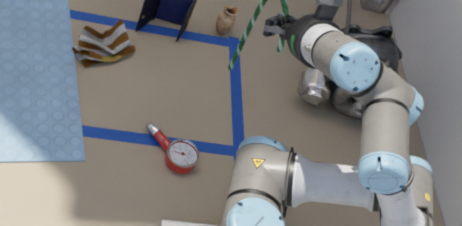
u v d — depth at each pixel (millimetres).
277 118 1472
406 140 901
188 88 1441
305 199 1124
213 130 1397
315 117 1510
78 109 1317
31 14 1416
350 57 892
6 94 1286
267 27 1079
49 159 1235
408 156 894
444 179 1473
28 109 1282
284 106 1499
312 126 1491
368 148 889
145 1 1414
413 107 960
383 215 993
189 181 1307
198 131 1383
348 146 1491
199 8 1592
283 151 1146
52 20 1425
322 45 952
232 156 1374
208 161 1348
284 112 1489
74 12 1461
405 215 969
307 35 1005
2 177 1190
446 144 1484
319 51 953
